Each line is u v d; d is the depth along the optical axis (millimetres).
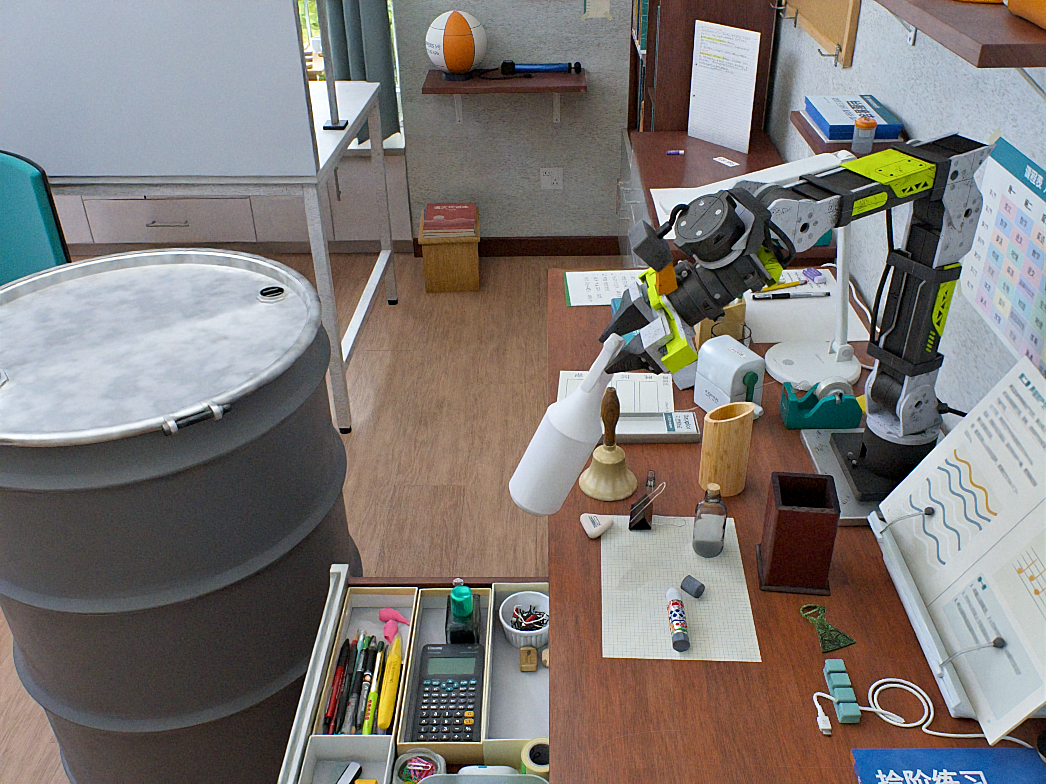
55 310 1660
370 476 2638
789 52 2444
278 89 2275
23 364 1504
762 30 2520
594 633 1128
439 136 3616
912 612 1076
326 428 1648
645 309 1110
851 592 1177
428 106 3557
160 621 1491
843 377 1564
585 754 987
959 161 1073
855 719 1009
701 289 1029
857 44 1907
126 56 2252
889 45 1729
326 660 1190
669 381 1590
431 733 1133
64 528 1380
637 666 1084
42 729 1942
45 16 2213
